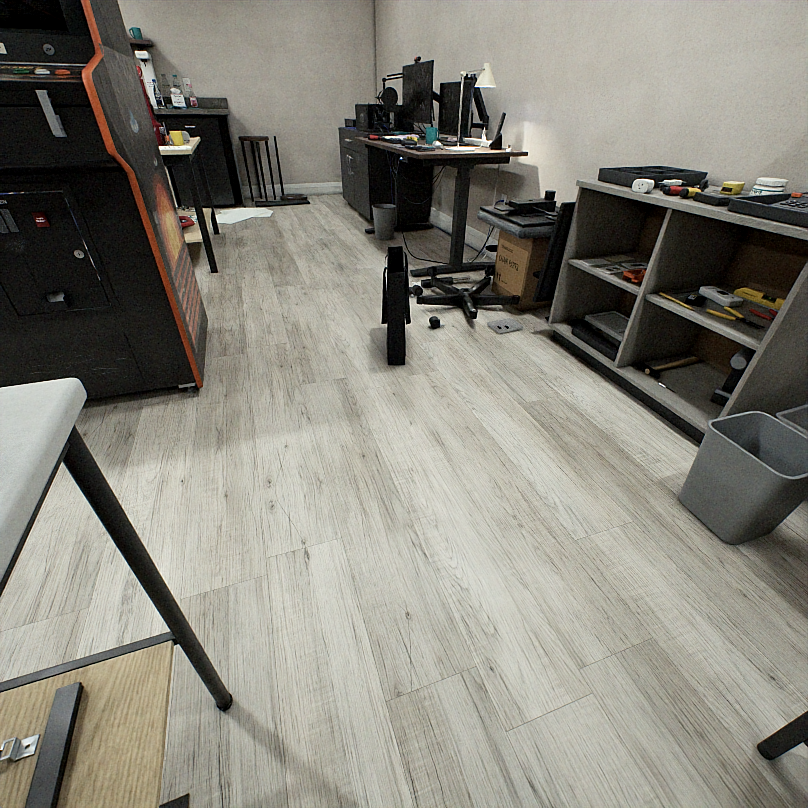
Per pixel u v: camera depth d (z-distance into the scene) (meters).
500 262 2.512
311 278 2.844
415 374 1.843
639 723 0.807
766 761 0.761
